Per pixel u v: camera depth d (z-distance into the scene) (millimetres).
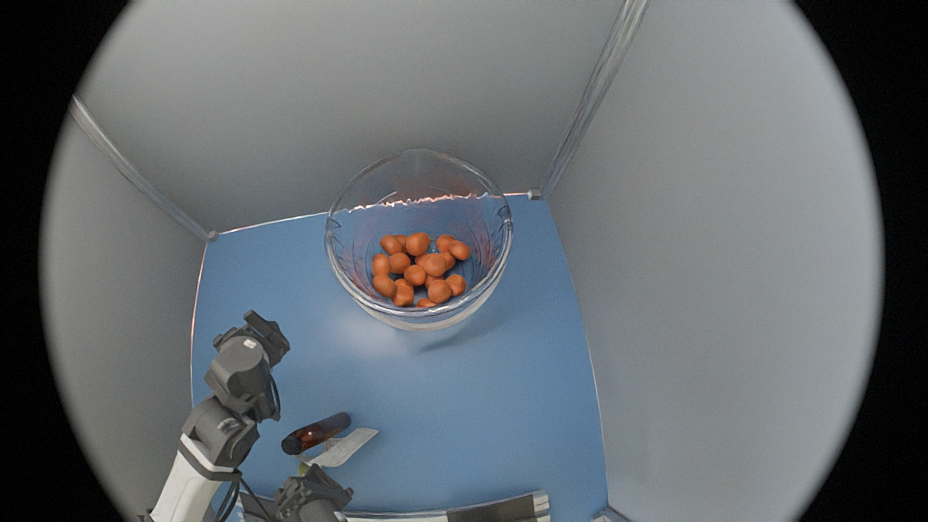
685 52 197
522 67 381
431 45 326
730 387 203
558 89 428
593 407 541
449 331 599
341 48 296
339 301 605
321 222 687
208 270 596
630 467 386
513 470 477
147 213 355
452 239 630
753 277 184
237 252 629
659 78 265
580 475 469
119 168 224
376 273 528
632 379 428
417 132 503
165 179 366
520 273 668
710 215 246
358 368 548
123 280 268
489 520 388
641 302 409
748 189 177
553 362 584
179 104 239
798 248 116
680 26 180
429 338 590
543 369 576
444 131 512
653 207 357
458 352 582
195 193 458
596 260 550
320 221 688
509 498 441
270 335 334
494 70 385
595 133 473
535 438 510
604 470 472
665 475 282
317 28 250
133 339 276
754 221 176
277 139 424
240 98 305
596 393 556
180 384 408
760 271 173
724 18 106
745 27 86
